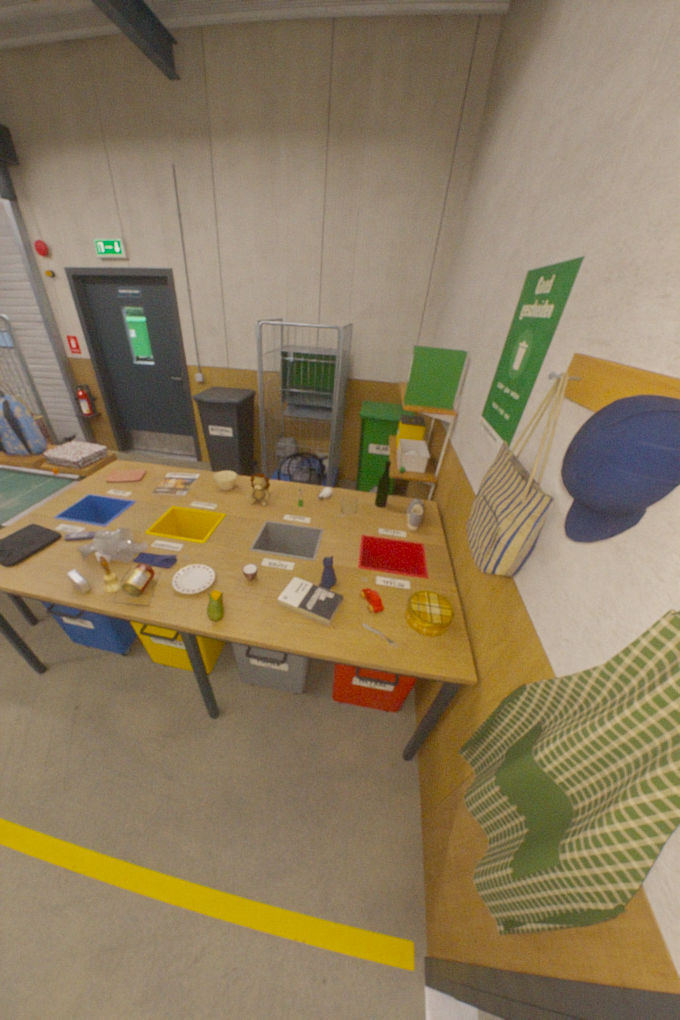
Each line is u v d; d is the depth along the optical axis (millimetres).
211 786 1440
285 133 2390
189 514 1786
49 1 1847
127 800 1372
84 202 2855
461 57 2016
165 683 1829
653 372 530
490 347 1440
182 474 2107
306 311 3094
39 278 3276
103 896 1123
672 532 478
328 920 1114
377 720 1730
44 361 3781
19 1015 885
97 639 1789
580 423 742
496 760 807
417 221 2568
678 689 375
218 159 2543
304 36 2078
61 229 3011
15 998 911
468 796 824
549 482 840
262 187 2606
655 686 404
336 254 2793
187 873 1195
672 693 381
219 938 1062
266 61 2177
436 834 1183
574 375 754
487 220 1730
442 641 1158
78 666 1871
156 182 2695
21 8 1882
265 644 1118
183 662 1752
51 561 1378
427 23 1954
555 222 965
